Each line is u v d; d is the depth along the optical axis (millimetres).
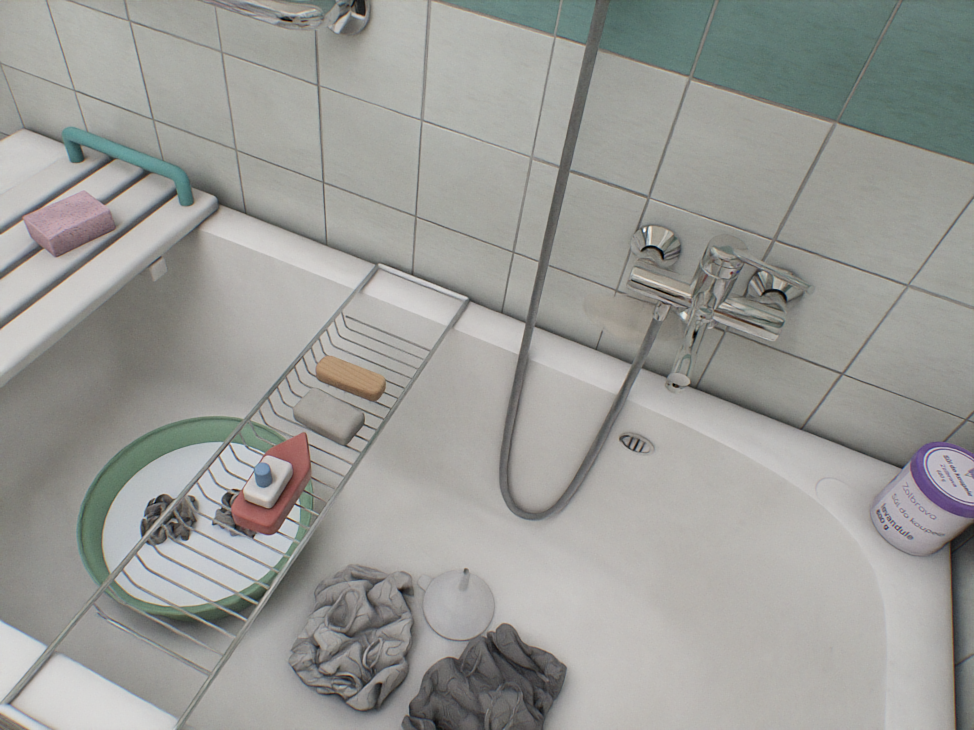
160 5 967
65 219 1015
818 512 926
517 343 1041
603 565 1222
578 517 1193
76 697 673
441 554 1237
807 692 892
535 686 1075
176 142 1130
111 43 1048
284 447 880
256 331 1236
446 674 1050
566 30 772
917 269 789
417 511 1283
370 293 1081
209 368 1350
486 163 924
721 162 799
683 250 891
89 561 1043
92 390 1362
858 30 665
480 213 980
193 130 1097
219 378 1357
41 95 1186
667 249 879
